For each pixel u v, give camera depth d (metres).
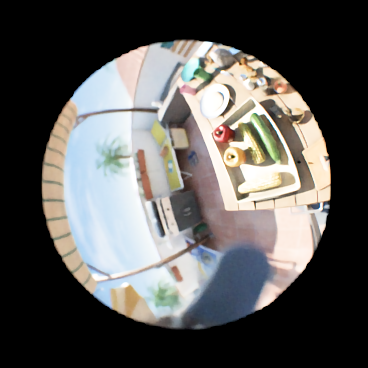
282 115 0.161
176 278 1.786
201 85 0.393
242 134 0.287
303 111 0.088
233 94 0.277
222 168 0.457
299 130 0.130
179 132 1.705
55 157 0.384
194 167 1.825
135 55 0.833
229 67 0.208
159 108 1.464
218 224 1.542
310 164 0.123
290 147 0.178
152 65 0.652
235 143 0.356
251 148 0.268
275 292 0.440
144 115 1.742
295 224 0.511
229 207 0.461
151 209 1.447
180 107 1.314
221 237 1.516
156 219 1.422
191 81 0.438
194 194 1.823
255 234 0.952
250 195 0.345
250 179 0.335
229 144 0.383
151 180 2.123
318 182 0.104
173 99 1.106
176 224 1.515
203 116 0.469
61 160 0.495
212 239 1.745
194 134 1.612
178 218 1.549
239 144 0.342
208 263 1.453
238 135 0.333
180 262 2.001
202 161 1.602
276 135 0.205
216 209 1.532
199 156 1.639
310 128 0.092
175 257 1.250
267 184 0.245
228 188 0.449
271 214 0.769
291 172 0.190
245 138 0.281
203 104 0.425
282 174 0.220
